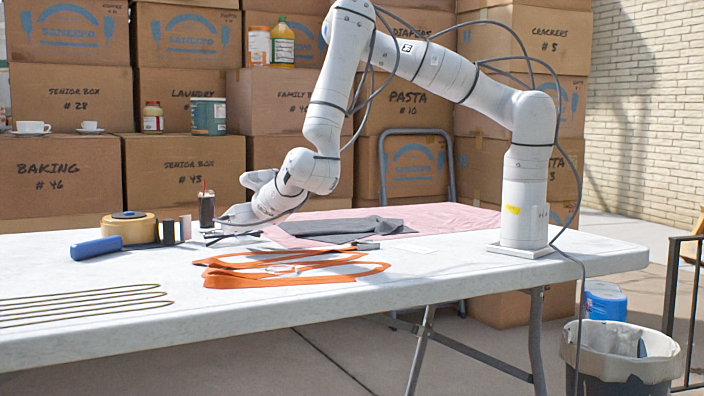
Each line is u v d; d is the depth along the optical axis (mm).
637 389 1657
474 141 3083
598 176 6734
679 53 5654
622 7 6310
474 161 3091
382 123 3031
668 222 5840
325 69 1170
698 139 5490
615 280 3928
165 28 2972
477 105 1324
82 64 2820
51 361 834
